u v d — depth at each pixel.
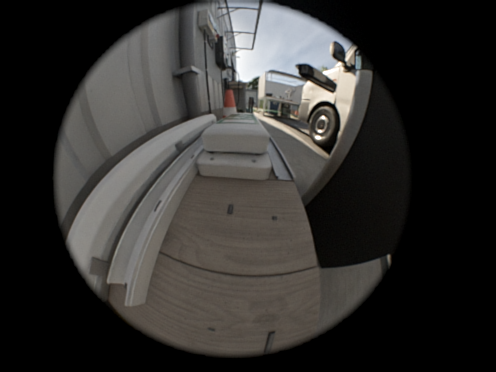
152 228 0.060
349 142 0.113
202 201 0.107
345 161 0.138
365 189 0.083
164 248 0.063
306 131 1.675
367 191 0.077
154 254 0.053
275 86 2.761
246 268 0.056
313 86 0.701
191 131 0.198
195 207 0.101
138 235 0.064
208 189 0.121
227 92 0.477
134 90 0.124
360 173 0.096
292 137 1.170
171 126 0.355
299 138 1.172
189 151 0.177
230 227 0.085
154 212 0.090
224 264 0.059
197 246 0.070
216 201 0.107
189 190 0.120
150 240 0.054
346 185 0.138
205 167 0.125
